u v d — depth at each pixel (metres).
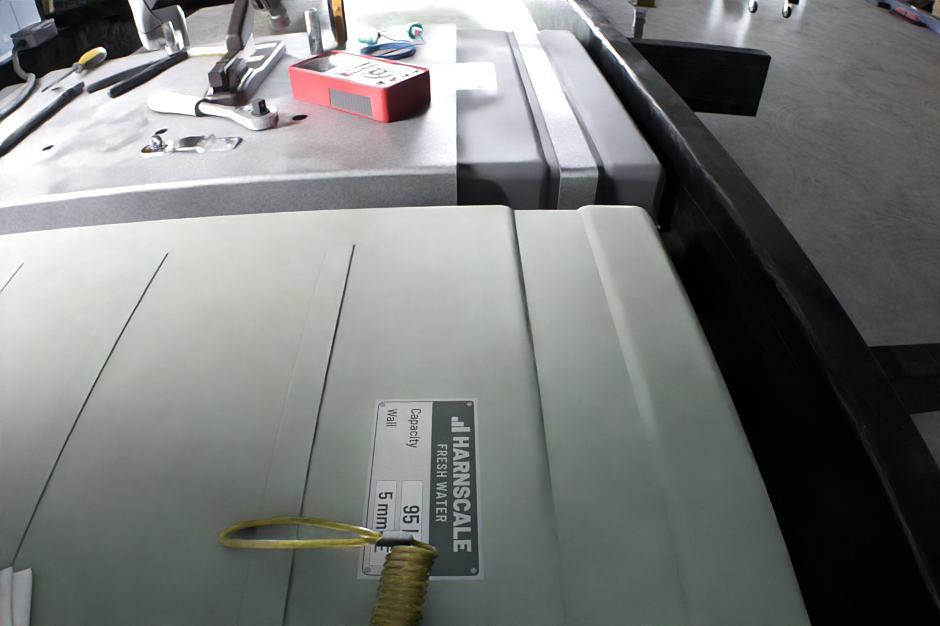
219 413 0.342
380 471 0.312
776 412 0.396
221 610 0.248
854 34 3.509
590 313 0.412
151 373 0.366
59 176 0.593
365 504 0.296
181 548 0.272
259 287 0.433
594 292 0.429
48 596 0.243
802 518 0.350
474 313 0.408
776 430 0.395
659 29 3.028
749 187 0.498
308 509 0.293
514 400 0.349
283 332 0.396
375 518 0.290
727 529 0.278
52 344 0.388
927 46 3.611
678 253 0.583
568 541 0.283
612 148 0.603
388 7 3.396
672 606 0.252
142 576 0.258
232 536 0.279
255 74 0.743
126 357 0.378
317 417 0.339
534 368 0.372
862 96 2.398
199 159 0.594
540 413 0.345
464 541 0.280
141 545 0.272
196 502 0.294
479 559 0.272
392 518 0.290
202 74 0.839
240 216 0.514
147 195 0.562
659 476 0.308
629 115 0.681
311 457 0.319
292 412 0.341
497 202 0.597
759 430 0.422
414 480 0.307
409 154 0.579
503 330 0.395
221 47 0.906
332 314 0.407
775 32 3.229
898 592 0.242
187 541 0.276
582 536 0.284
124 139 0.658
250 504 0.294
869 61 2.946
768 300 0.409
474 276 0.439
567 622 0.250
